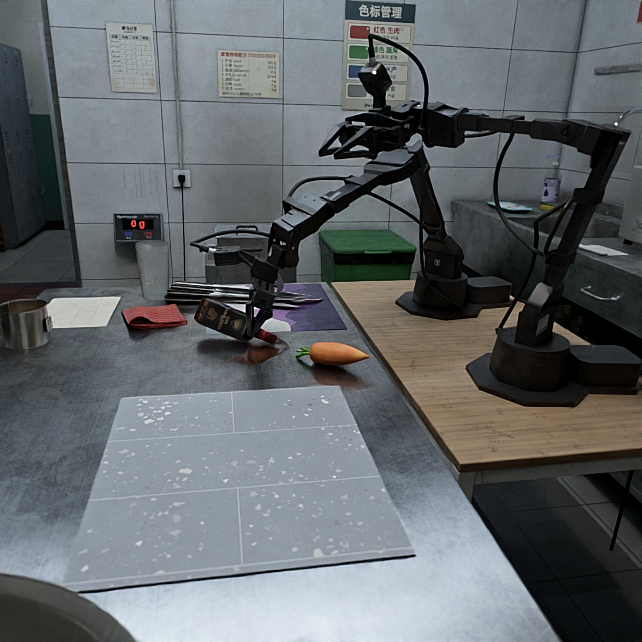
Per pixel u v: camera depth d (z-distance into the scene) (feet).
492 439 2.739
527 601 1.737
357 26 9.053
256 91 9.133
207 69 8.915
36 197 19.091
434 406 3.036
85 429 2.600
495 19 9.389
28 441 2.495
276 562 1.851
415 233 10.458
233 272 8.391
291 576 1.807
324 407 2.836
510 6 9.358
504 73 9.720
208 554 1.876
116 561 1.837
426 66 9.462
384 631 1.623
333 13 8.943
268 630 1.616
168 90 8.924
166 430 2.595
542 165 10.418
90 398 2.878
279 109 9.304
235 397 2.911
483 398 3.137
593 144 2.684
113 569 1.805
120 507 2.086
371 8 8.996
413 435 2.624
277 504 2.125
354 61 9.228
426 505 2.154
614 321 5.939
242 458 2.401
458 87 9.671
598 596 5.260
